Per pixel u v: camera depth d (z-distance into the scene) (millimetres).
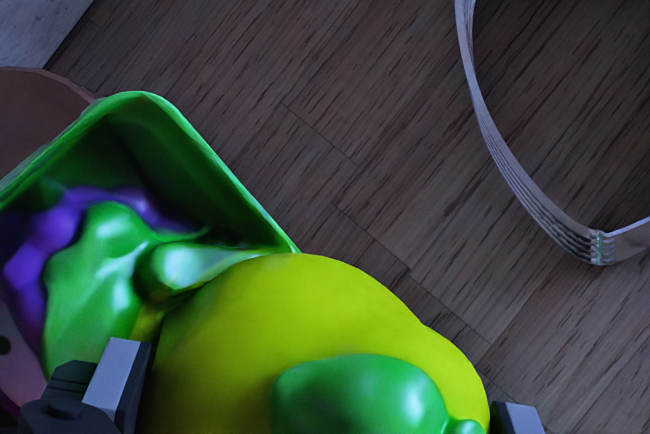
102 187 288
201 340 258
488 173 612
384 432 238
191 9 662
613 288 590
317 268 267
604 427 584
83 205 285
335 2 642
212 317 260
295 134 639
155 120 280
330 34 641
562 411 589
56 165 287
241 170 644
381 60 632
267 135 643
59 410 220
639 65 599
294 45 645
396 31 632
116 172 288
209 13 659
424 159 621
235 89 651
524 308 600
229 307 260
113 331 279
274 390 247
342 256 625
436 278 612
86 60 674
